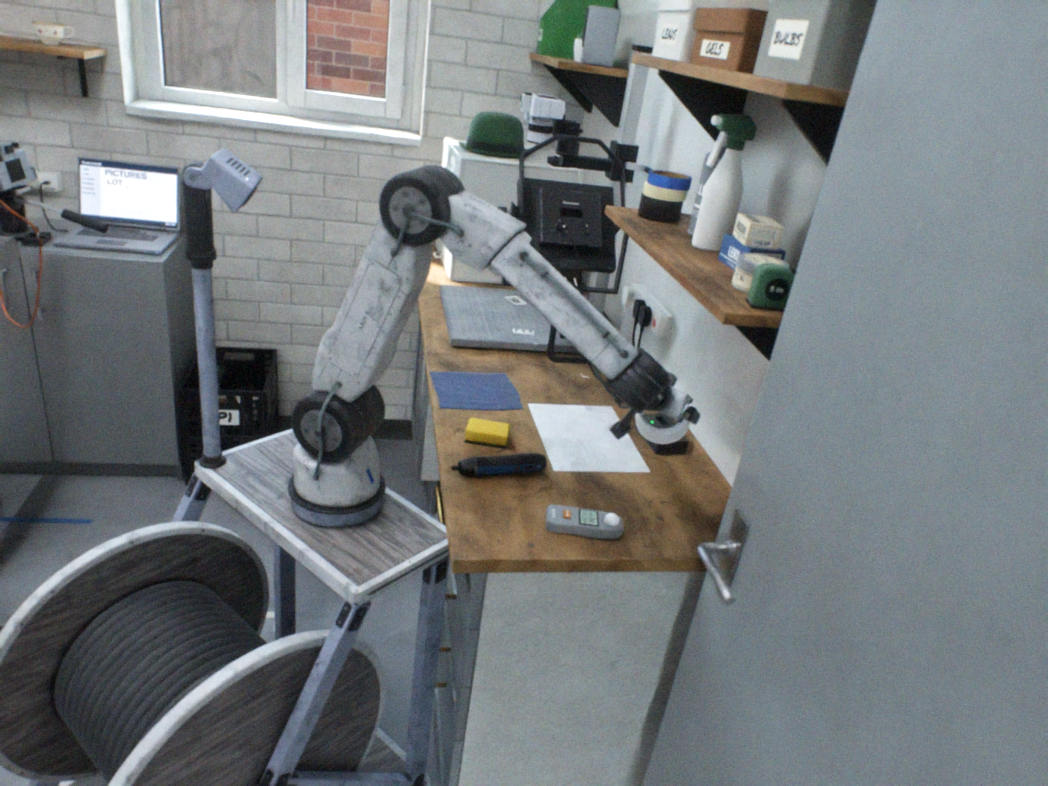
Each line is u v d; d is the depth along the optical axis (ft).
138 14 8.576
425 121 9.088
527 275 3.726
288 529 4.500
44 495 8.777
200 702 3.713
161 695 4.203
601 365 3.778
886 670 2.675
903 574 2.617
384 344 4.126
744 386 5.130
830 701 2.989
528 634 4.551
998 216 2.295
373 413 4.508
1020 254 2.206
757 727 3.539
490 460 4.857
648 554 4.387
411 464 10.436
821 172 4.355
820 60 3.289
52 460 8.907
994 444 2.259
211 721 3.818
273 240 9.418
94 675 4.378
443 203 3.666
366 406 4.451
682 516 4.792
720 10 4.100
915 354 2.623
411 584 8.261
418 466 9.129
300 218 9.353
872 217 2.906
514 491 4.789
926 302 2.584
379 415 4.586
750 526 3.720
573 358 6.430
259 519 4.594
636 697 4.972
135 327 8.365
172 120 8.623
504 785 5.150
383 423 10.817
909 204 2.699
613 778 5.316
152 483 9.259
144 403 8.781
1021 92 2.237
